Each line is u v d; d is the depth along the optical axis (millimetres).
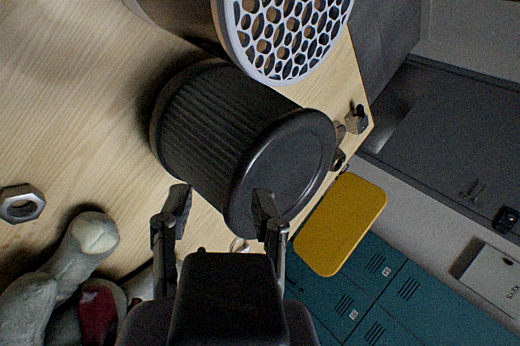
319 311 1606
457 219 1861
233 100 224
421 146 2122
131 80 262
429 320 1365
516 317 1520
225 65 267
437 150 2062
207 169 220
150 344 66
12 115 215
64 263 277
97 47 230
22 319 238
